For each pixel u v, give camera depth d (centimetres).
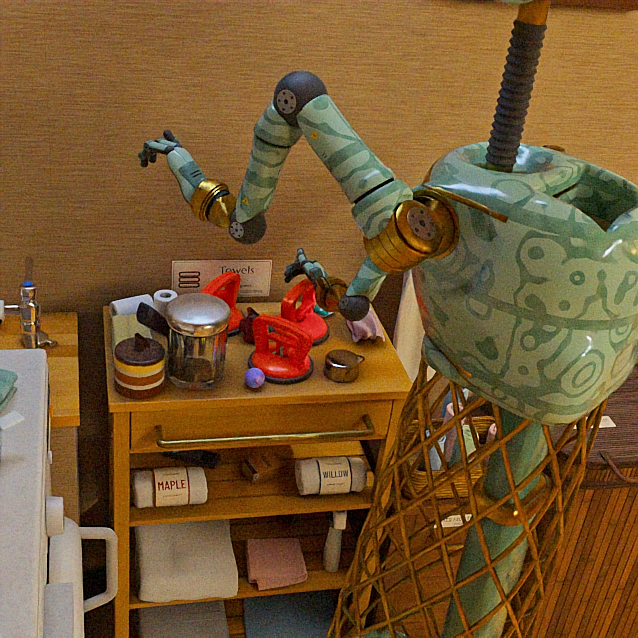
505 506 145.3
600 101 188.3
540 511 139.7
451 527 196.3
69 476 166.9
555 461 134.1
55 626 110.7
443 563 185.4
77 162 171.2
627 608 220.5
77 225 177.7
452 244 126.2
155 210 179.6
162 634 195.9
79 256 181.2
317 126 122.3
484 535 149.4
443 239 123.7
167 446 161.7
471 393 221.9
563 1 173.1
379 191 119.8
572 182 130.5
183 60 165.7
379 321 192.7
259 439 165.6
